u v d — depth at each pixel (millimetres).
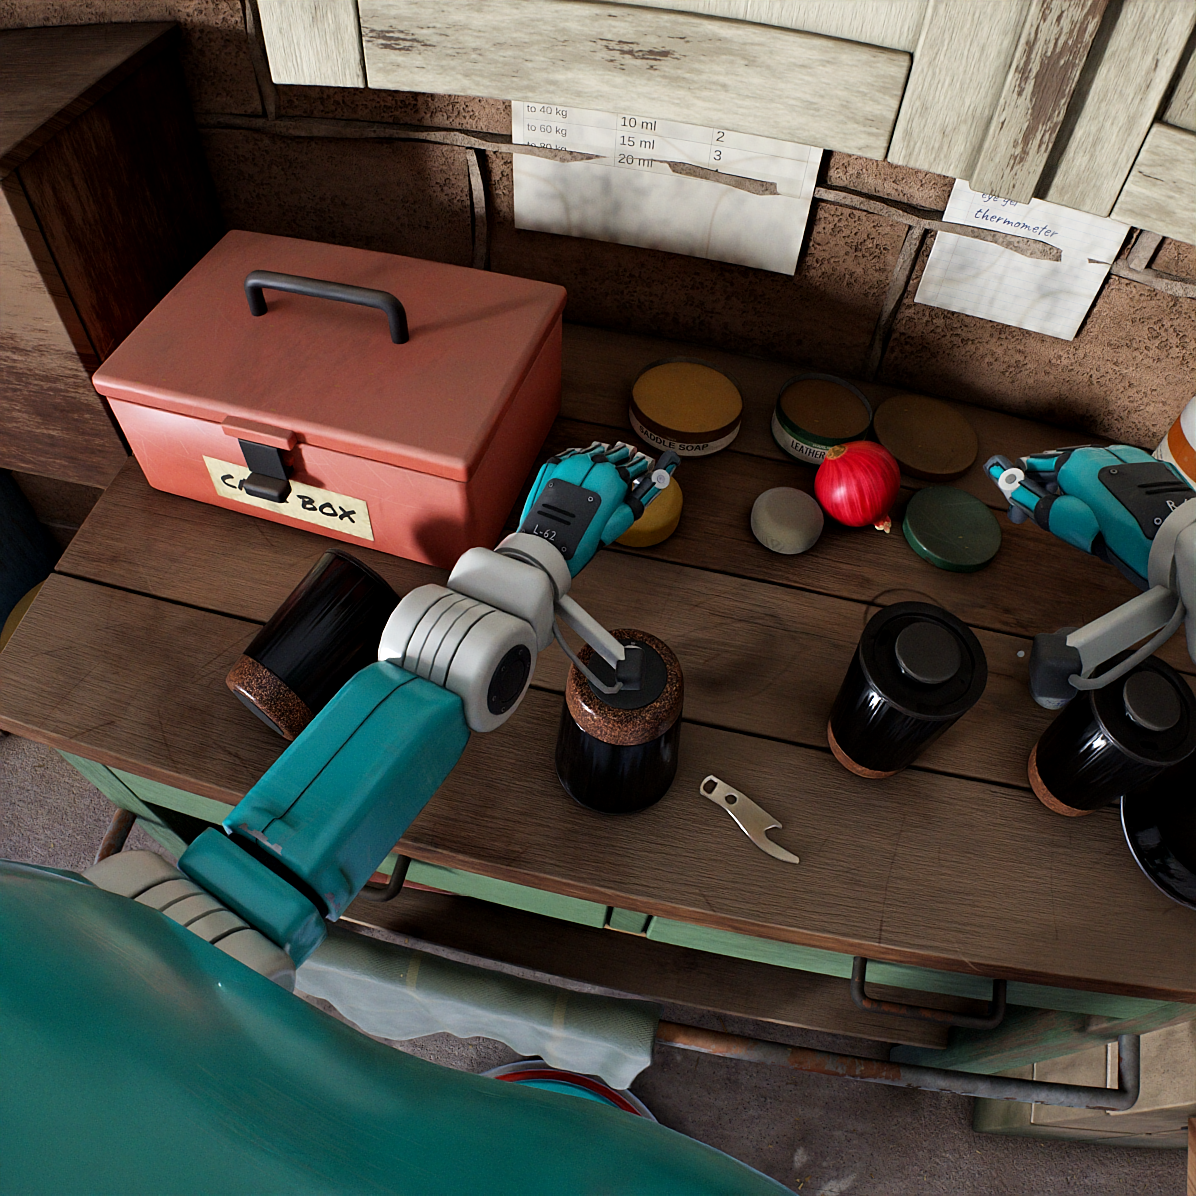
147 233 750
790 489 733
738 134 683
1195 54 334
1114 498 285
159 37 663
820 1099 1247
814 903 566
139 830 1436
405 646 404
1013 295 741
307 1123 57
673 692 507
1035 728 647
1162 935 553
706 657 672
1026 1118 1063
